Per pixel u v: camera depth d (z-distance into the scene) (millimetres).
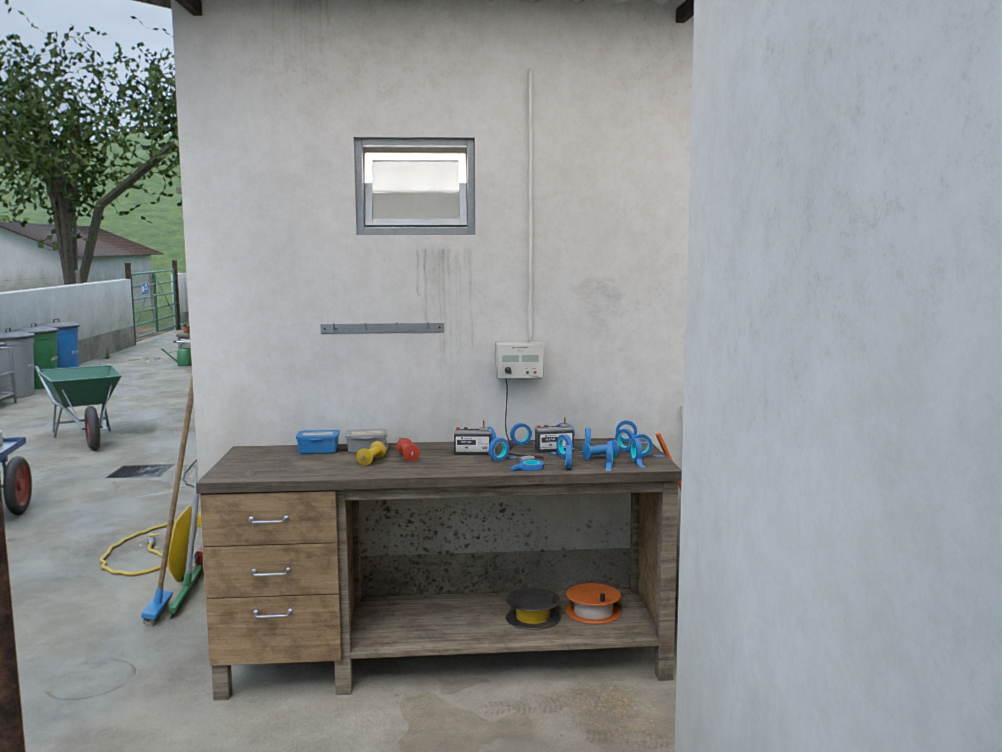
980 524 836
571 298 3697
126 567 4618
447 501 3785
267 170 3523
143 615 3876
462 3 3487
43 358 10399
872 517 1044
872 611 1048
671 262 3708
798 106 1236
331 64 3482
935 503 912
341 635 3261
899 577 985
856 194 1071
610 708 3193
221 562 3162
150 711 3187
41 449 7317
